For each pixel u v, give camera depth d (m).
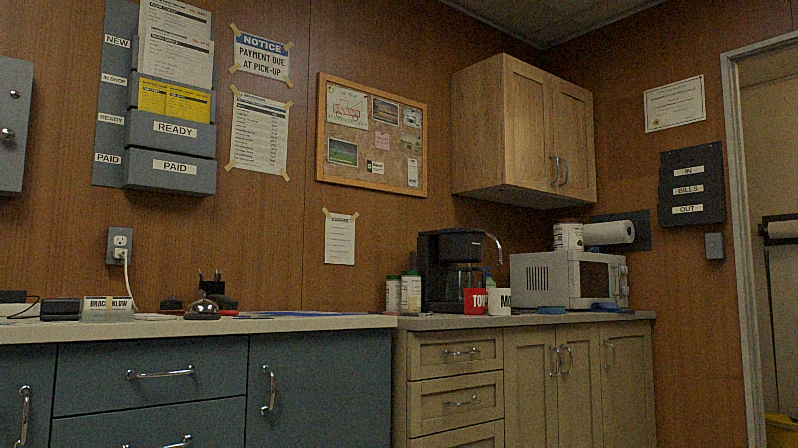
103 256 1.596
